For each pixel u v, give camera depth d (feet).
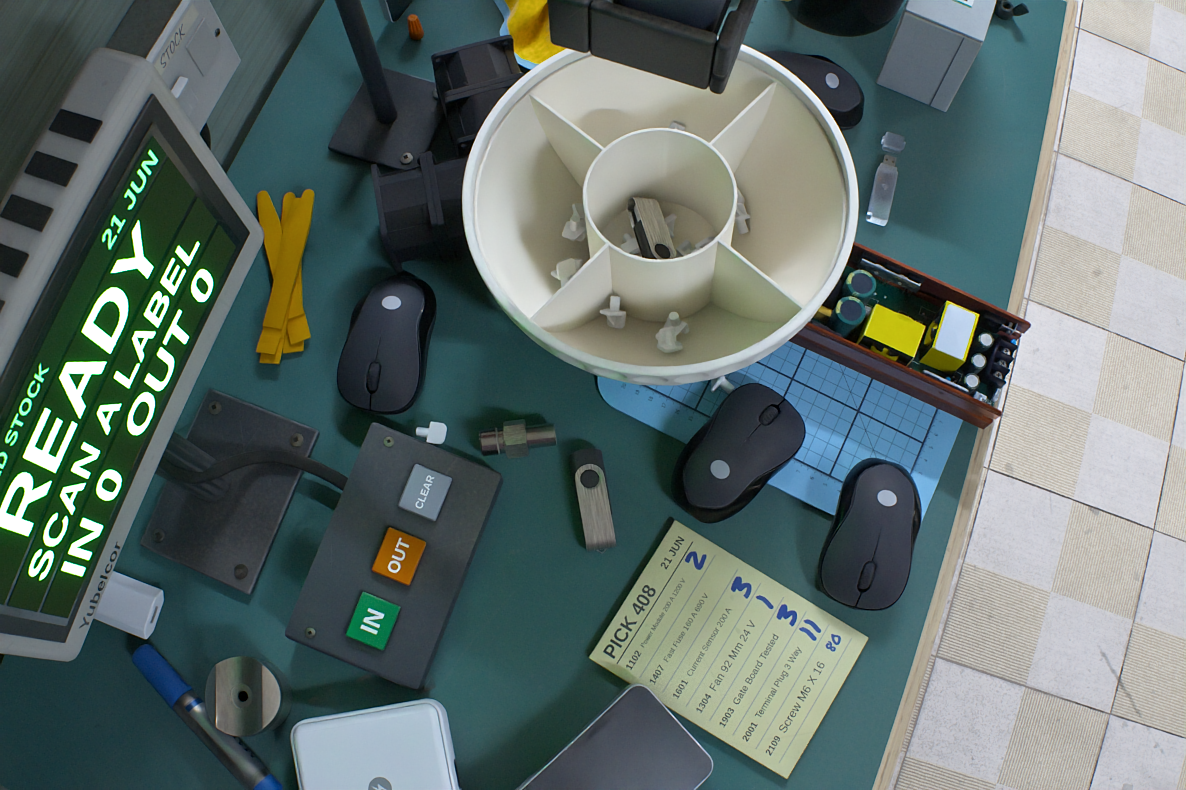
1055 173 5.553
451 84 2.300
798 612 2.134
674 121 2.294
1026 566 4.936
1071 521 4.996
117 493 1.513
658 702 2.035
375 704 2.102
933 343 2.168
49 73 1.748
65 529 1.392
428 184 2.217
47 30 1.694
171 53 1.905
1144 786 4.609
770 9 2.576
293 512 2.217
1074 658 4.801
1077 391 5.189
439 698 2.106
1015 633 4.844
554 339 1.918
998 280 2.359
